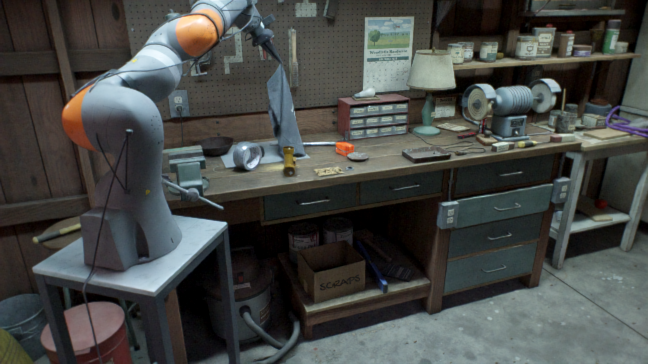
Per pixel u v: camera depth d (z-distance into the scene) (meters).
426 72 2.212
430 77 2.208
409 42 2.385
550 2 2.700
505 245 2.380
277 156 2.050
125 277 1.131
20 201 2.120
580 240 3.091
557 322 2.313
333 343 2.180
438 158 1.982
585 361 2.065
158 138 1.147
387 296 2.242
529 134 2.345
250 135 2.281
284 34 2.148
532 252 2.475
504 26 2.653
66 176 2.152
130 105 1.085
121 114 1.073
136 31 1.928
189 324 2.311
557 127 2.600
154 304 1.092
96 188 1.179
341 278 2.157
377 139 2.299
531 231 2.412
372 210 2.848
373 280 2.320
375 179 1.895
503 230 2.334
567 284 2.621
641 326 2.283
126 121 1.077
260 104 2.227
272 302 2.475
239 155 1.840
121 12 1.995
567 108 2.822
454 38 2.565
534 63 2.518
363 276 2.213
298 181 1.777
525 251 2.452
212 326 2.166
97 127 1.074
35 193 2.131
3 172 2.053
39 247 2.224
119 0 1.976
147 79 1.224
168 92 1.286
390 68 2.400
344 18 2.221
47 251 2.244
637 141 2.567
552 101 2.246
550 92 2.242
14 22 1.873
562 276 2.694
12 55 1.873
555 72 2.967
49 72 1.939
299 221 2.691
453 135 2.360
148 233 1.194
